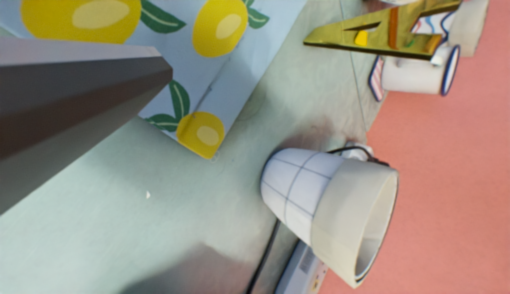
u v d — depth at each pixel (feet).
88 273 0.437
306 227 0.543
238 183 0.672
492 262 0.908
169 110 0.437
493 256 0.917
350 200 0.474
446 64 1.012
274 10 0.564
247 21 0.504
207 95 0.494
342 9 0.857
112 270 0.468
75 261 0.416
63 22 0.304
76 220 0.402
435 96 1.452
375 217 0.637
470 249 0.962
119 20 0.345
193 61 0.446
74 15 0.310
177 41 0.414
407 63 1.130
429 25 1.231
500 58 1.379
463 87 1.392
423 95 1.500
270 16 0.558
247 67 0.546
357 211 0.455
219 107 0.519
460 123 1.279
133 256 0.493
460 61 1.506
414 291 0.976
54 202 0.375
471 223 1.009
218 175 0.610
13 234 0.348
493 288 0.868
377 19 0.605
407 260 1.048
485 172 1.090
